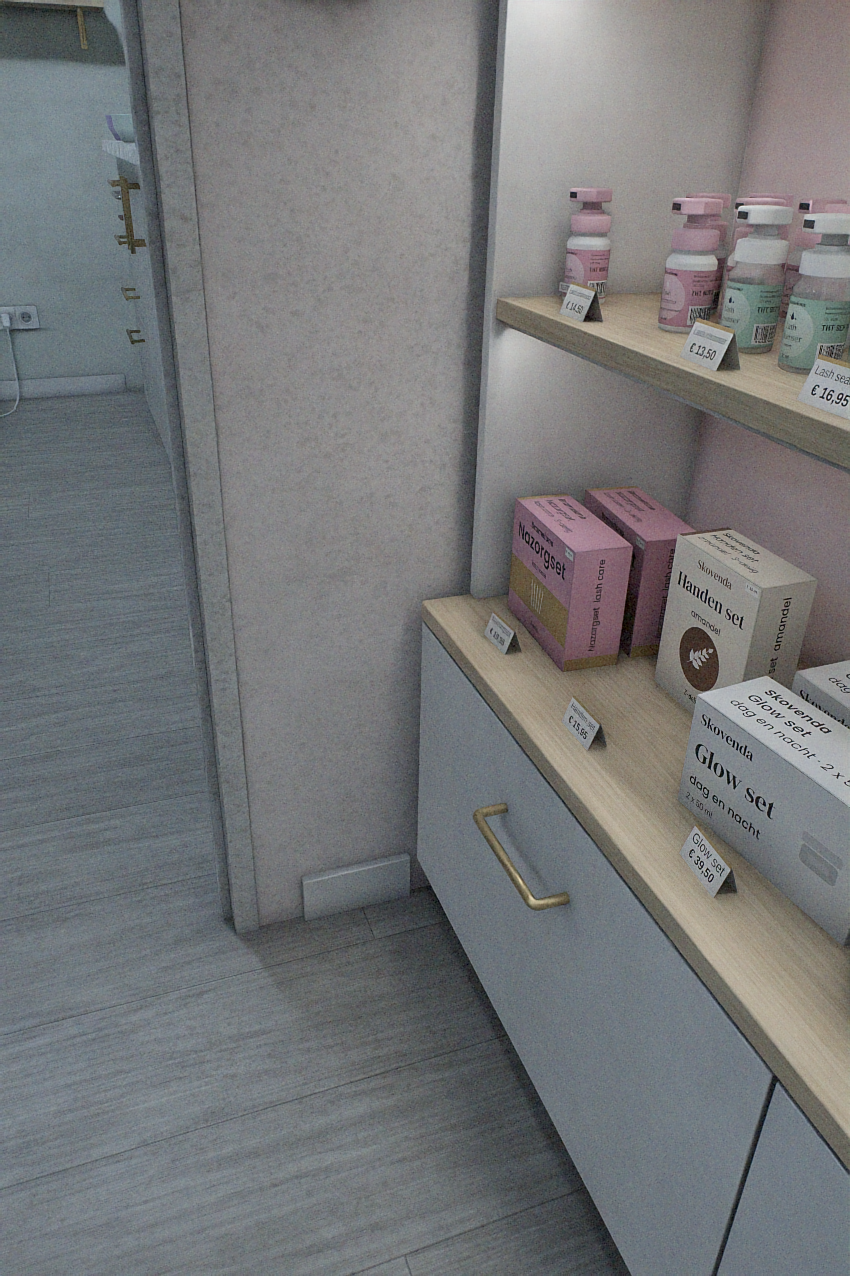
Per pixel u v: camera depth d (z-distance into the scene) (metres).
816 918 0.633
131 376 3.711
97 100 3.257
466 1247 0.890
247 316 0.883
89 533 2.427
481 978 1.056
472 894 1.043
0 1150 0.965
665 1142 0.698
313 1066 1.059
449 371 0.978
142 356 3.089
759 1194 0.590
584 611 0.897
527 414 0.979
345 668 1.103
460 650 0.962
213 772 1.140
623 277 0.945
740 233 0.754
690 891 0.659
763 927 0.630
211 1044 1.081
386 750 1.181
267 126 0.816
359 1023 1.111
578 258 0.857
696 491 1.085
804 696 0.732
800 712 0.683
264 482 0.964
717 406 0.616
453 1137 0.987
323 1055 1.072
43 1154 0.962
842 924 0.613
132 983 1.156
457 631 0.996
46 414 3.413
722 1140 0.622
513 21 0.802
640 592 0.916
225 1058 1.066
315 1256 0.880
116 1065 1.055
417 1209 0.921
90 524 2.482
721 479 1.039
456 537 1.073
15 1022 1.102
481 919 1.026
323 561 1.029
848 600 0.885
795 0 0.841
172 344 0.899
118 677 1.797
